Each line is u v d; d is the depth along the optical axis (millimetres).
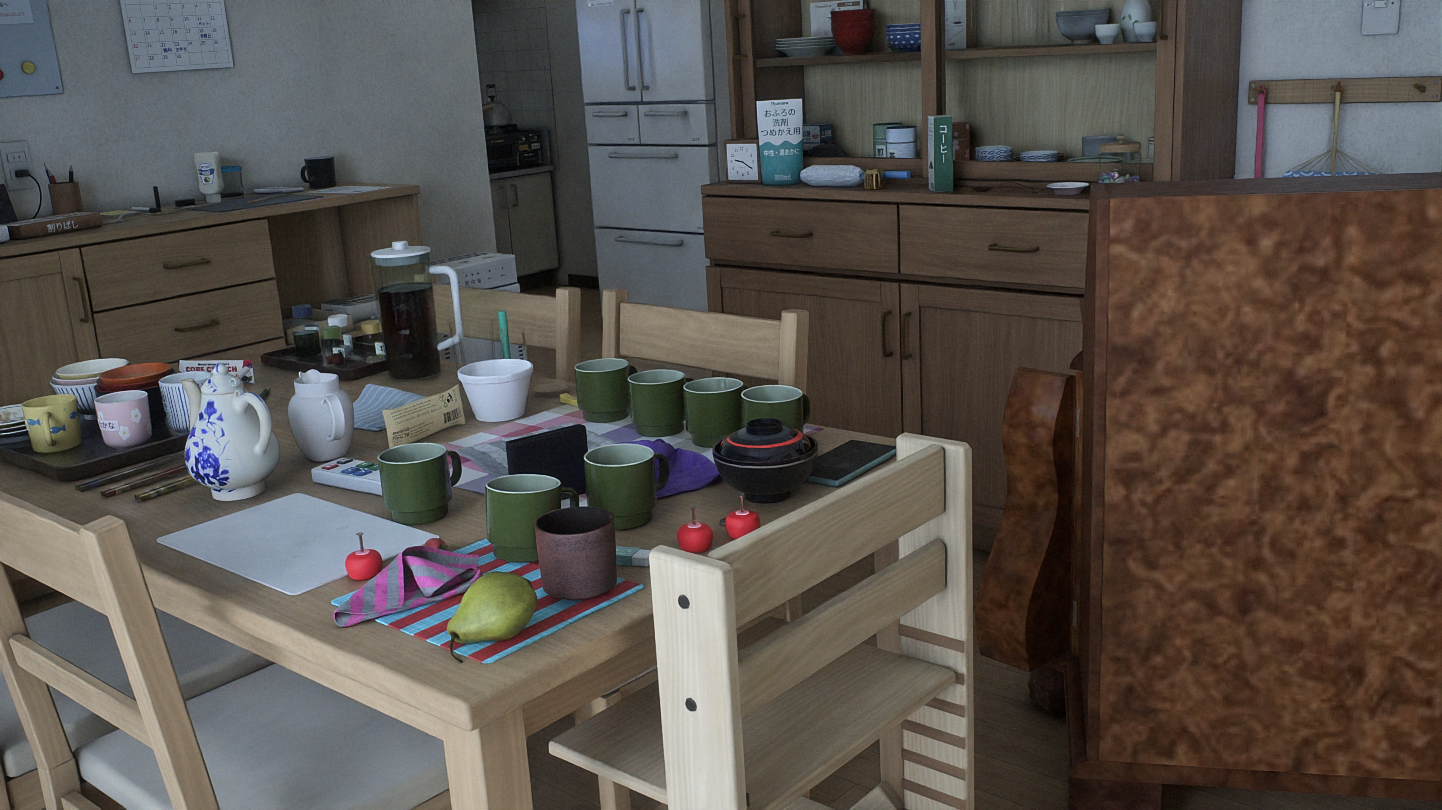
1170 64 2913
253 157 4210
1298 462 1947
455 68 4752
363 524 1644
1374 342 1880
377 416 2109
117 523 1305
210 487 1764
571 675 1276
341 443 1909
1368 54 2952
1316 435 1931
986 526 3334
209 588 1479
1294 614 2009
